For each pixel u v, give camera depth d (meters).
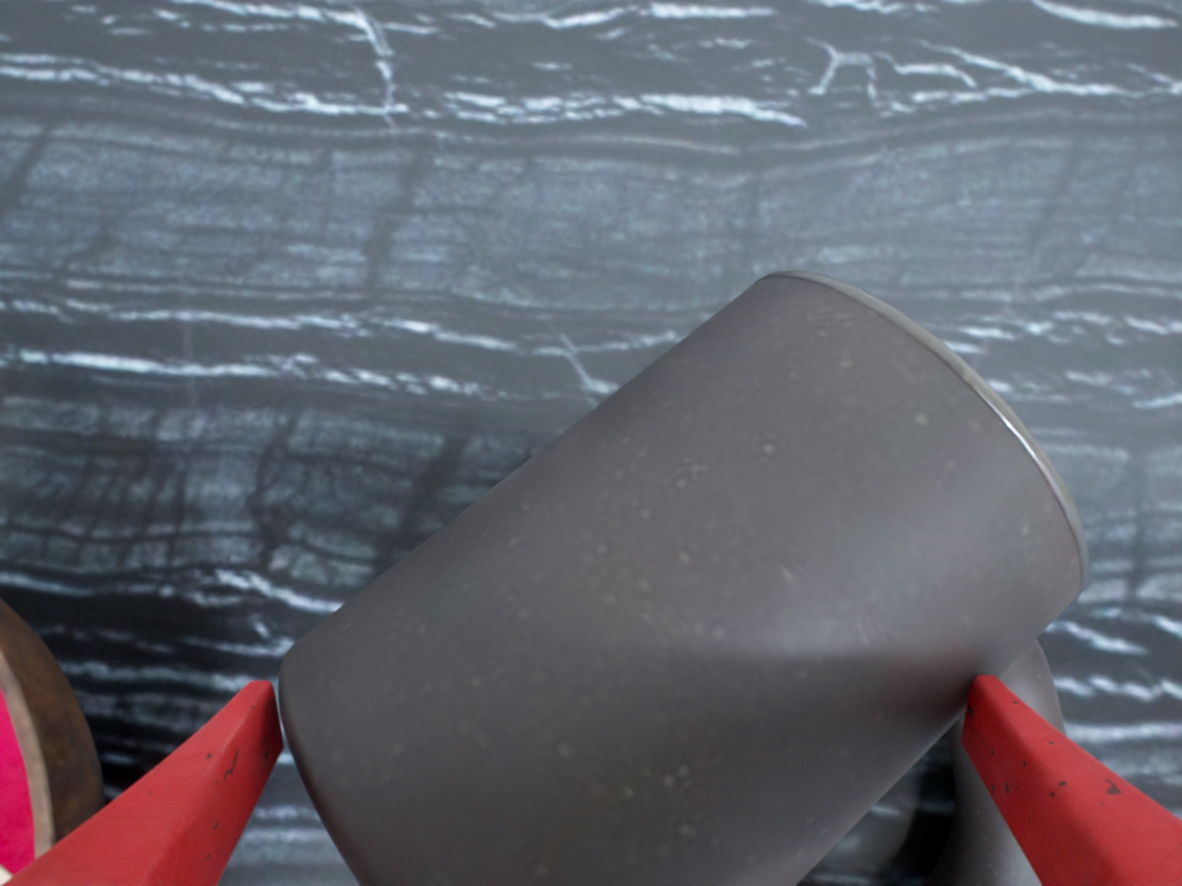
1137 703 0.189
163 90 0.234
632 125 0.224
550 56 0.229
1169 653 0.191
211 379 0.216
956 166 0.216
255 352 0.217
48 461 0.214
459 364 0.213
